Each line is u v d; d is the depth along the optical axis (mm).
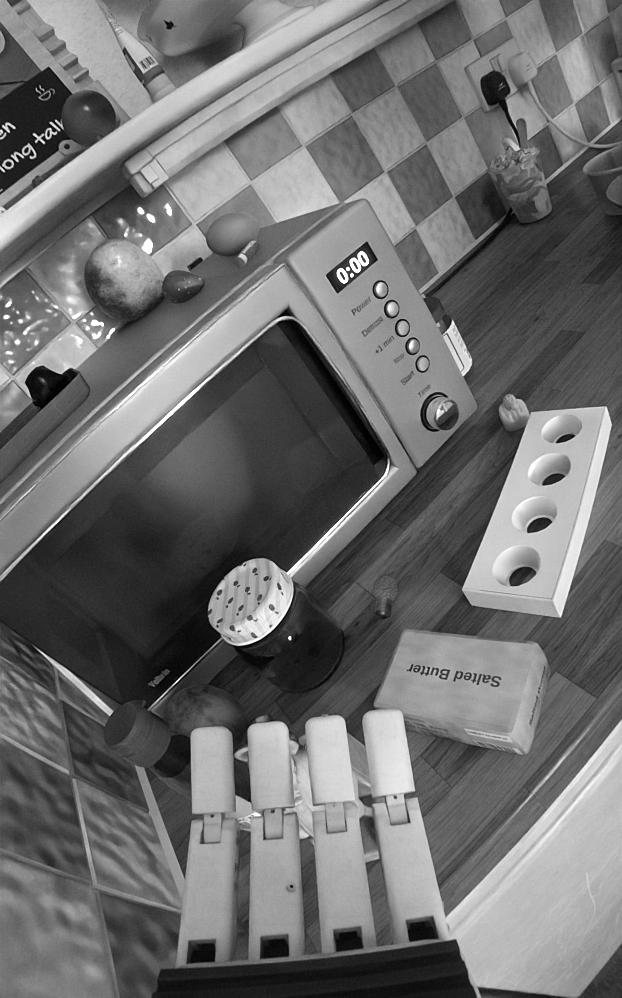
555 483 411
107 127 448
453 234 871
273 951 125
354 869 142
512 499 427
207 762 171
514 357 598
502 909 397
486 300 730
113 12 552
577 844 432
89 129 439
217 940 126
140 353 452
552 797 302
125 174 502
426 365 494
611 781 417
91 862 308
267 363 426
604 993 744
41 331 630
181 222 669
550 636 350
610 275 603
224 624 389
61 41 509
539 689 309
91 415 404
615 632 324
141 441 391
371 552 511
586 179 847
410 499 532
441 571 447
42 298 618
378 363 472
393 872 140
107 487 394
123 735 288
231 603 404
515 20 801
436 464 547
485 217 892
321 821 158
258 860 147
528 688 298
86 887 284
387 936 268
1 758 321
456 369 516
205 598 471
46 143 501
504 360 605
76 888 276
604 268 621
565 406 496
